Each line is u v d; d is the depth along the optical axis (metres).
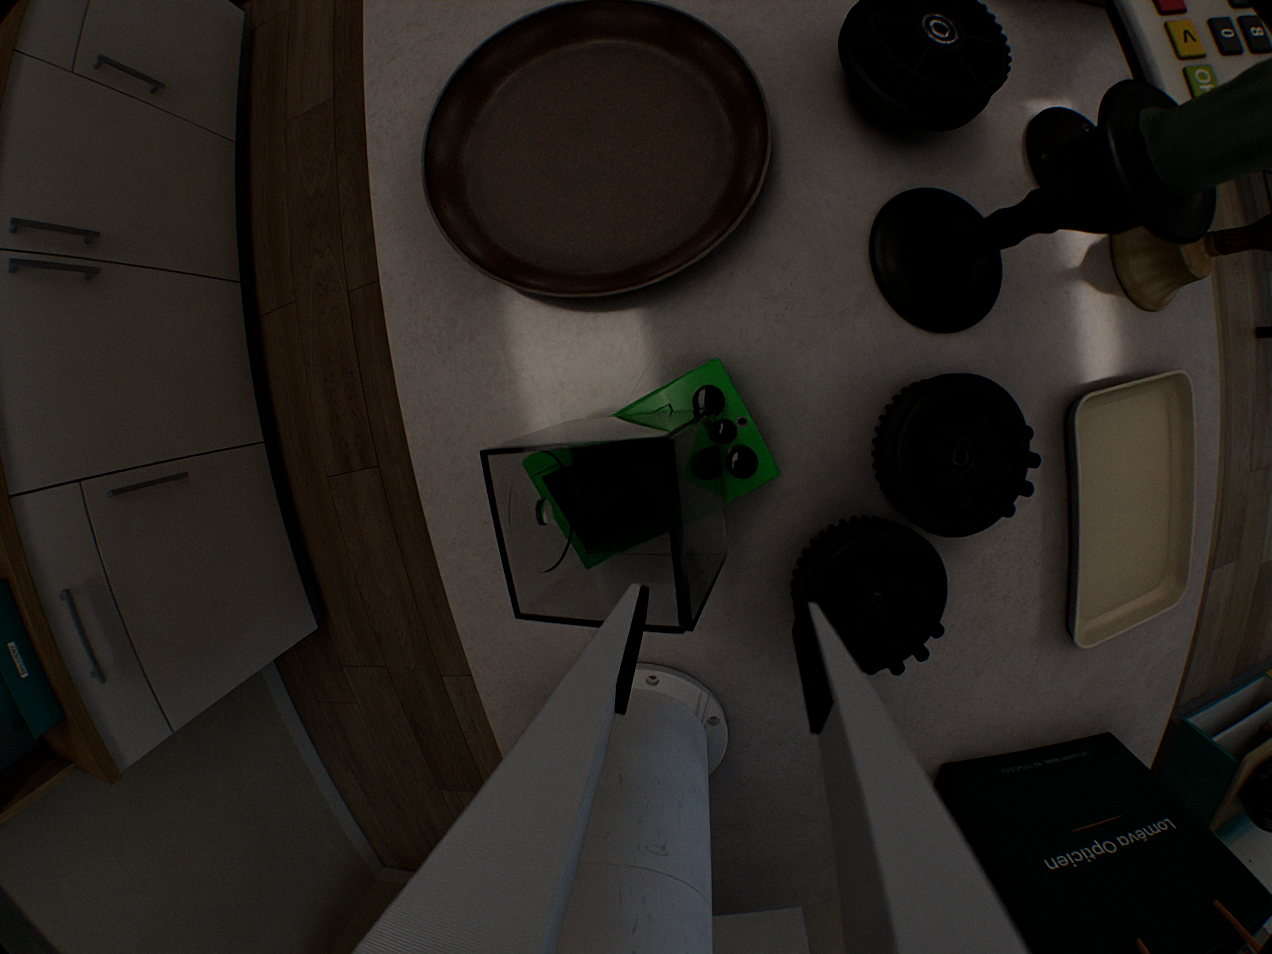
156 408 0.857
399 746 1.523
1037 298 0.253
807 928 1.256
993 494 0.249
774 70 0.242
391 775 1.567
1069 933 0.152
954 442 0.214
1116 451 0.261
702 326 0.282
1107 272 0.240
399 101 0.266
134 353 0.792
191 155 0.891
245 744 1.284
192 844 0.934
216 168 0.990
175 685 0.796
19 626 0.481
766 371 0.284
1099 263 0.240
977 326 0.263
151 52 0.662
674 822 0.213
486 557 0.325
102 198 0.649
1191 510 0.246
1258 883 0.107
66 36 0.413
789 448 0.291
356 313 1.227
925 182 0.248
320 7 1.021
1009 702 0.311
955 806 0.290
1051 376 0.262
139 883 0.710
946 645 0.306
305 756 1.530
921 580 0.230
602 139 0.259
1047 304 0.253
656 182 0.261
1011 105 0.225
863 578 0.258
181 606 0.866
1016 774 0.293
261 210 1.187
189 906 0.820
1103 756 0.281
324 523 1.368
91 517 0.667
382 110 0.268
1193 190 0.078
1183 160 0.073
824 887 0.367
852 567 0.264
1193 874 0.144
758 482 0.255
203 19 0.790
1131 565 0.275
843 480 0.292
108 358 0.722
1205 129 0.060
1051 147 0.223
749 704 0.329
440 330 0.297
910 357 0.272
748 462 0.239
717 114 0.248
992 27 0.161
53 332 0.579
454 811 1.568
